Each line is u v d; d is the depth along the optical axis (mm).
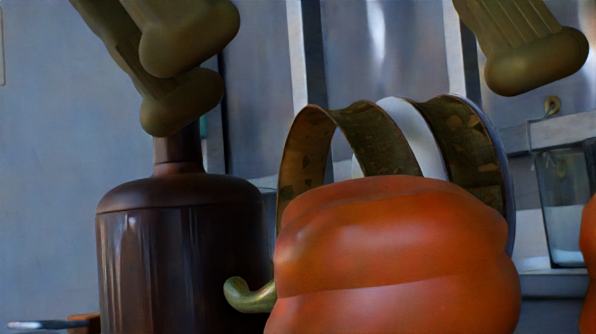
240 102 1575
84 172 1530
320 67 843
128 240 402
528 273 627
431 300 270
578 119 907
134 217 401
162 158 432
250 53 1557
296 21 843
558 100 984
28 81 1490
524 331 451
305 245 277
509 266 293
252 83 1553
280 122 1472
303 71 834
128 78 1597
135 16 297
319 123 577
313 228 278
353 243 272
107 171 1554
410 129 536
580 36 298
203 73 350
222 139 1604
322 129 586
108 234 410
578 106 963
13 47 1482
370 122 519
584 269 589
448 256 271
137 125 1597
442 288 271
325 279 274
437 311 269
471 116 537
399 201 278
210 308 397
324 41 1369
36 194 1477
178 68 292
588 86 954
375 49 1267
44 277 1469
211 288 398
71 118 1527
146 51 288
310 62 837
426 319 269
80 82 1543
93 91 1555
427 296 270
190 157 433
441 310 269
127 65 347
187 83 346
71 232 1505
